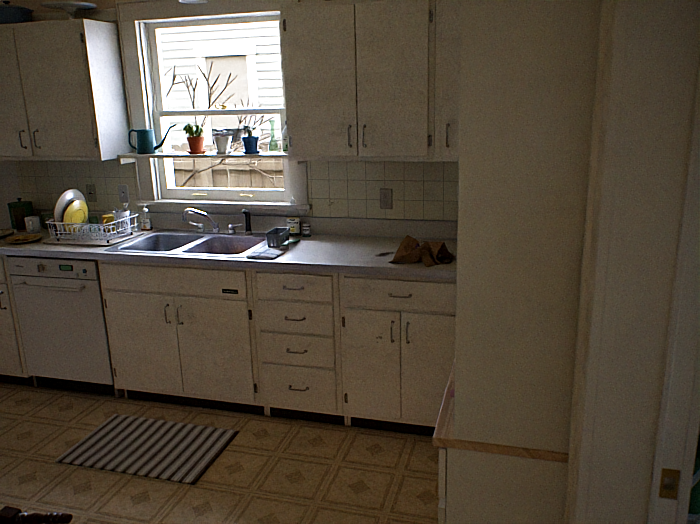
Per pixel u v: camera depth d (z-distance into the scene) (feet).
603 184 3.452
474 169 4.143
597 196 3.647
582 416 3.893
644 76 3.259
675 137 3.292
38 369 11.790
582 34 3.755
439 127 9.491
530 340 4.339
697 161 3.292
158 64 11.958
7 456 9.869
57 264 10.991
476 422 4.618
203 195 12.235
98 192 12.723
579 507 3.997
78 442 10.161
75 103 11.135
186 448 9.923
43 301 11.320
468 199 4.206
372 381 9.837
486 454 4.663
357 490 8.775
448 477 4.805
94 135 11.242
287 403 10.396
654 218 3.424
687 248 3.417
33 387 12.267
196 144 11.353
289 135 10.201
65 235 11.621
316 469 9.299
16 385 12.375
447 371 9.431
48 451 9.980
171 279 10.402
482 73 3.972
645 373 3.657
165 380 10.992
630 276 3.539
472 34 3.929
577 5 3.722
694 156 3.258
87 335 11.237
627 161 3.388
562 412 4.410
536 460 4.562
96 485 9.055
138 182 12.330
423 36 9.176
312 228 11.551
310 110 9.951
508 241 4.204
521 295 4.275
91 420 10.923
